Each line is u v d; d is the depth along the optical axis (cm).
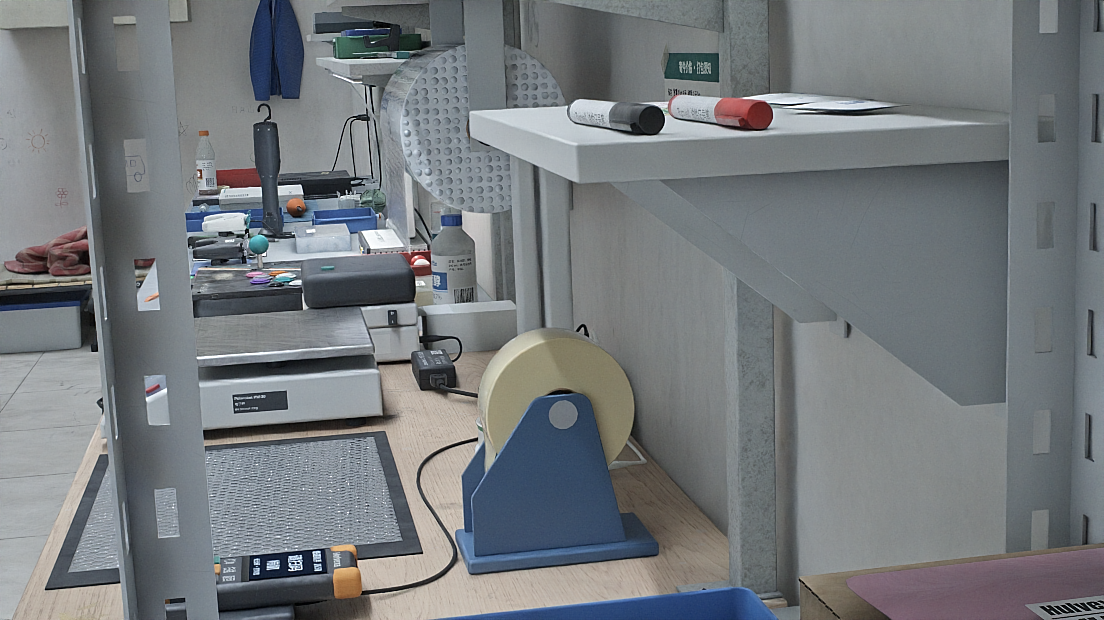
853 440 102.4
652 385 158.2
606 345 179.6
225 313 240.4
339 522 136.0
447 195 158.9
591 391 123.4
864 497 101.1
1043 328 75.5
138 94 62.0
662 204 98.7
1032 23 68.7
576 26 183.7
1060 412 72.3
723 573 120.4
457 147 158.3
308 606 116.8
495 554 123.4
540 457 122.7
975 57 80.7
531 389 122.4
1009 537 72.9
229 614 111.4
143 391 64.0
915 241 76.1
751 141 67.8
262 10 679.4
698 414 141.1
